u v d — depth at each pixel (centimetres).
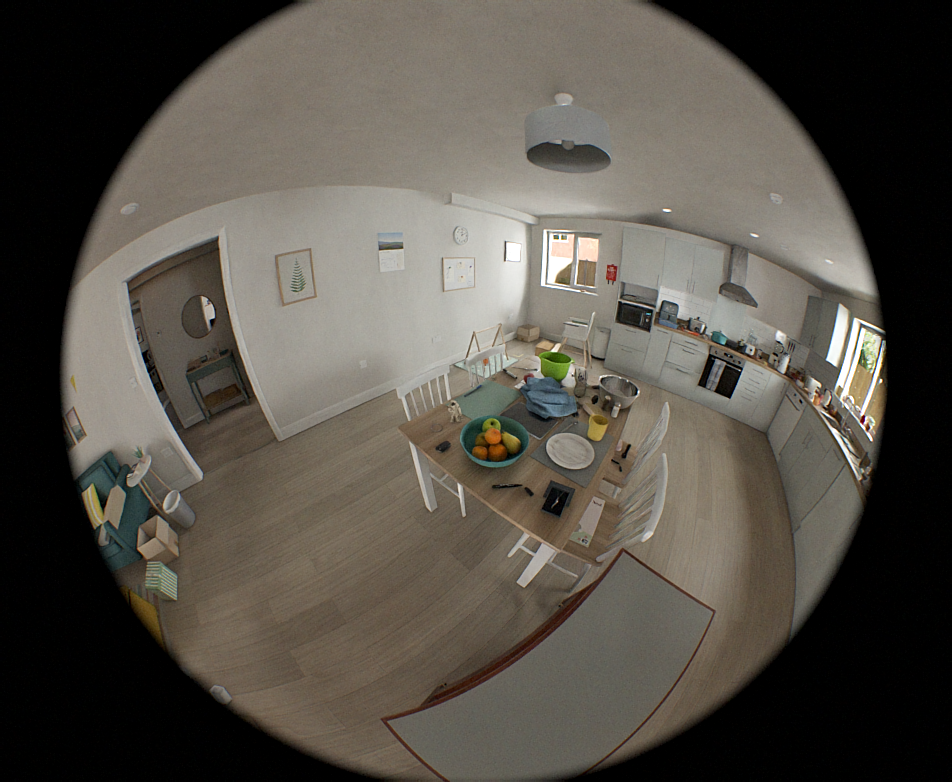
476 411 116.1
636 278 247.7
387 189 182.1
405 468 172.0
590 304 362.2
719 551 70.2
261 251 123.4
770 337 146.7
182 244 61.2
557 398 118.1
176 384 145.1
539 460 86.5
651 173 95.7
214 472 125.0
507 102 59.2
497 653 58.2
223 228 87.0
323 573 87.6
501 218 313.6
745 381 167.7
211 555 59.7
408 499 146.5
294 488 139.0
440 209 236.5
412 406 247.6
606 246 302.8
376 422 221.6
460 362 343.5
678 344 234.2
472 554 112.2
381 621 70.1
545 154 77.9
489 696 18.2
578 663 23.5
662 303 251.6
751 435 155.7
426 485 124.9
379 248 205.1
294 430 193.9
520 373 153.0
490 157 128.3
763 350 161.3
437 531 125.8
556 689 17.6
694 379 228.1
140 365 51.7
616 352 305.8
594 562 68.0
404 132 84.5
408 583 93.3
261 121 29.3
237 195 80.7
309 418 204.9
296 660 31.3
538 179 168.3
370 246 198.0
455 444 95.9
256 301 135.7
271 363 162.3
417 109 63.1
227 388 208.2
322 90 30.4
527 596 86.9
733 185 49.9
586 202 216.6
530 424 105.7
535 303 438.3
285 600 62.7
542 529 60.6
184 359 152.2
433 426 106.2
